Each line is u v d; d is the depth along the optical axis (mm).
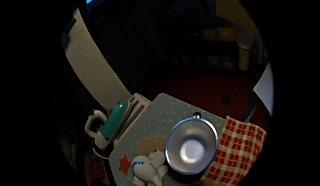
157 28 1738
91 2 571
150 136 227
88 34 249
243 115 257
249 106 204
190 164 124
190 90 1417
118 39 1949
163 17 1484
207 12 960
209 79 1340
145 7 1342
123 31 1966
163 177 129
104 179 620
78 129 913
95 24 1145
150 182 118
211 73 1404
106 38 1690
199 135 159
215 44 1384
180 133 169
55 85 515
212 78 1315
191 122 150
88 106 1725
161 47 2015
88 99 1704
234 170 59
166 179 123
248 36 577
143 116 298
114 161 204
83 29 209
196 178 98
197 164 116
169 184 111
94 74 349
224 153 102
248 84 768
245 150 69
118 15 1620
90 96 1742
